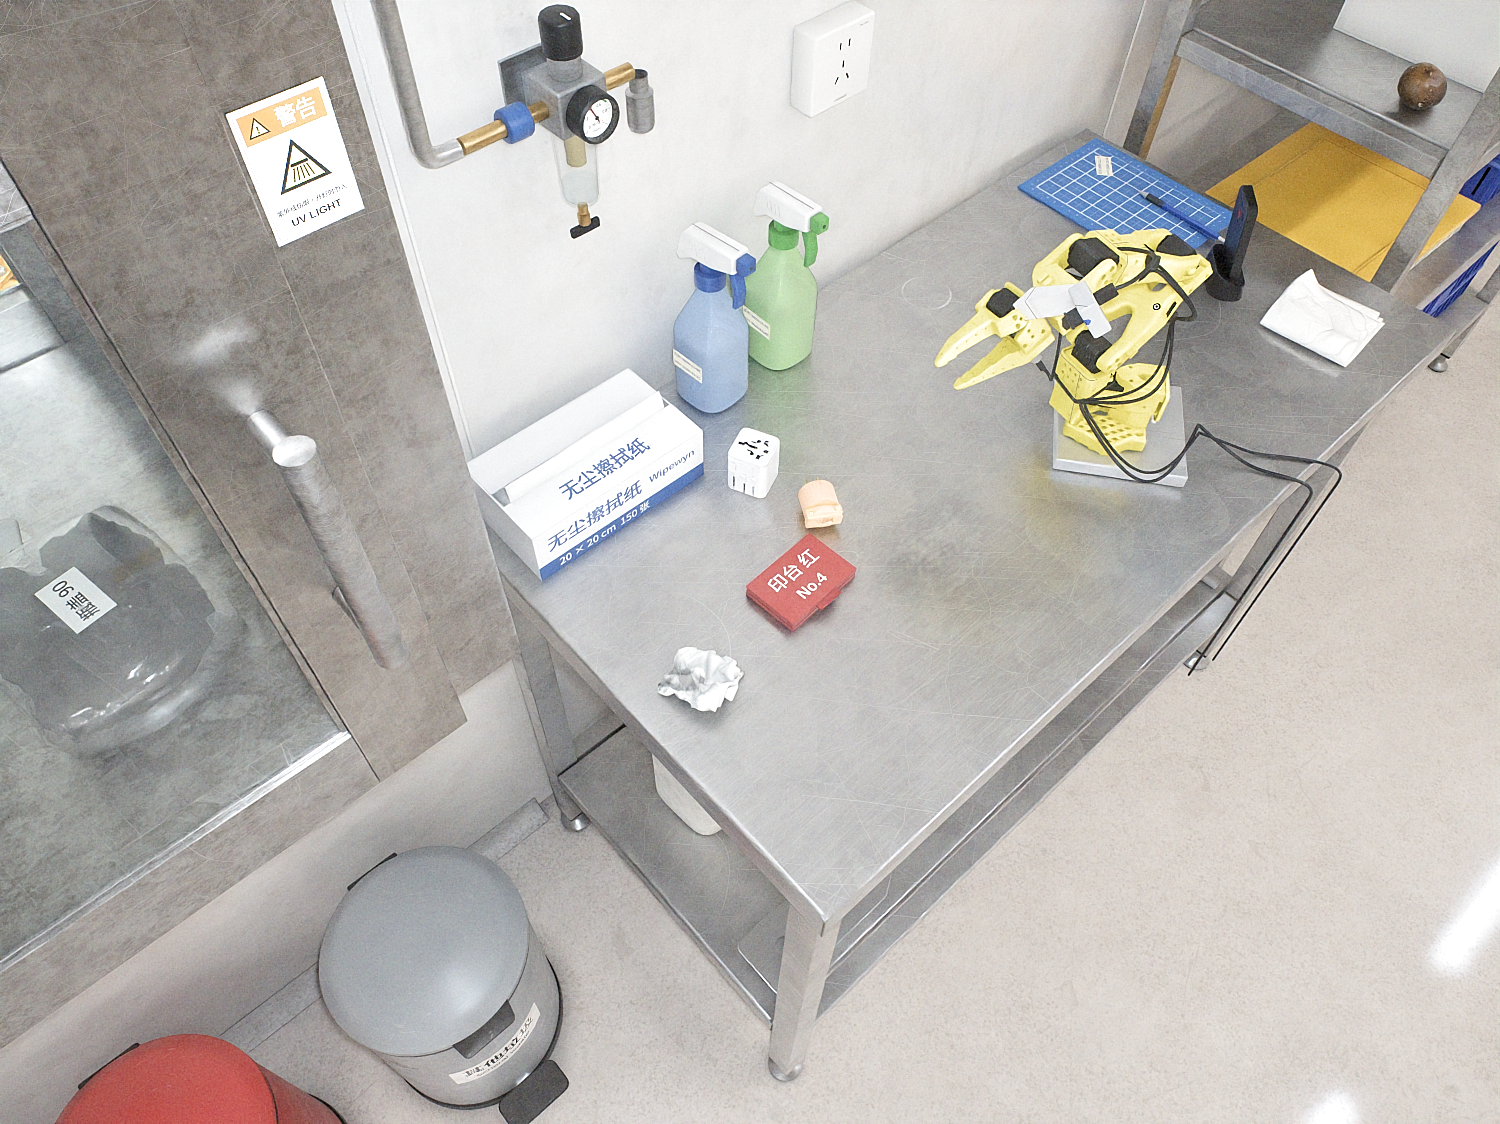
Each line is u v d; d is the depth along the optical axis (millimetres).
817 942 1032
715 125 1103
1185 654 1746
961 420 1245
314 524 581
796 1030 1310
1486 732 1918
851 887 924
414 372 686
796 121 1185
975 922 1707
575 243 1072
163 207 480
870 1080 1570
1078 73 1537
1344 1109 1558
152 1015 1410
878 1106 1550
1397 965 1678
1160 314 1085
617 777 1604
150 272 494
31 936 727
